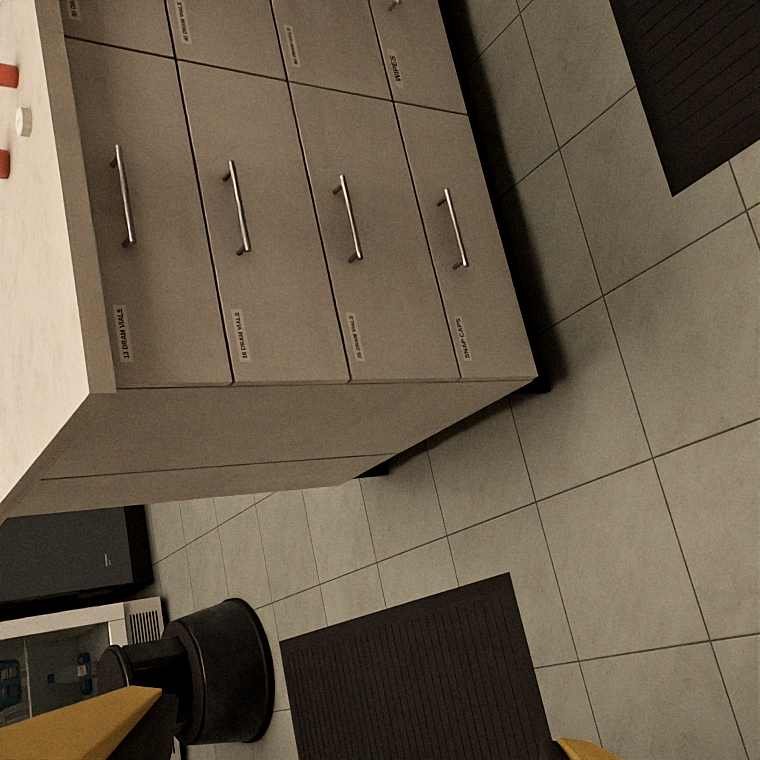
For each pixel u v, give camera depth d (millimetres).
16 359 1496
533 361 1664
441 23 1866
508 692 1880
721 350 1465
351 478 2187
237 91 1519
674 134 1520
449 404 1707
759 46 1395
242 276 1395
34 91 1359
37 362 1387
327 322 1449
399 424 1773
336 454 1906
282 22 1630
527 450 1834
